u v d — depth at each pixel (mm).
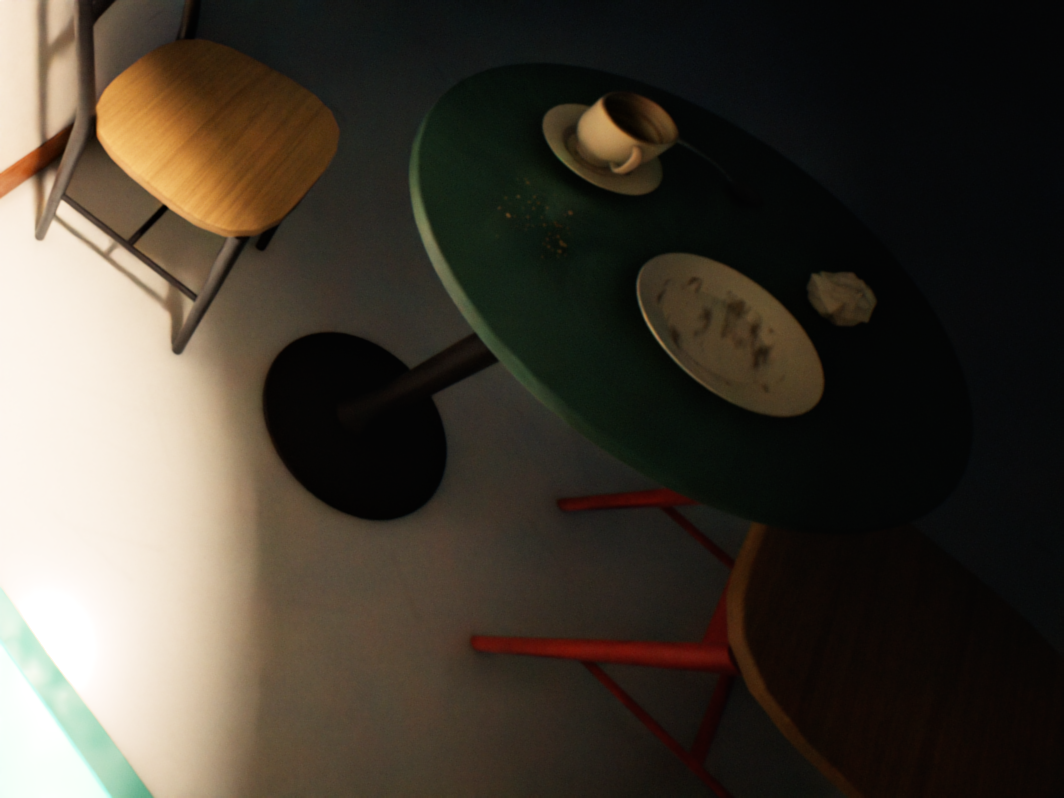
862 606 804
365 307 1491
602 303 655
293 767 998
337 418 1293
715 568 1263
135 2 1378
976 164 2128
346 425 1280
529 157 762
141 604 1093
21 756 333
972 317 1737
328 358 1376
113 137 1070
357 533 1207
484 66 2064
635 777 1052
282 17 2063
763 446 588
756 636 767
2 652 356
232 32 1986
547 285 658
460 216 695
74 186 1571
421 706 1066
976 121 2271
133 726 999
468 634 1137
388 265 1568
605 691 1116
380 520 1226
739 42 2351
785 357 635
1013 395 1606
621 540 1268
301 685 1060
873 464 593
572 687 1113
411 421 1320
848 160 2048
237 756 996
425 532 1225
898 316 700
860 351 666
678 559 1263
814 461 586
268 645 1085
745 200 761
